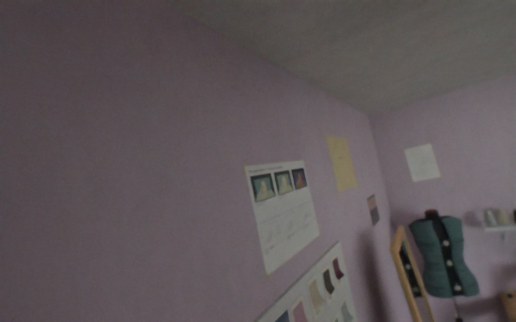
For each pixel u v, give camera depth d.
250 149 0.810
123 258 0.437
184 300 0.513
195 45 0.702
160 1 0.631
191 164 0.602
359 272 1.416
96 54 0.473
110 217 0.434
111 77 0.487
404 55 1.283
